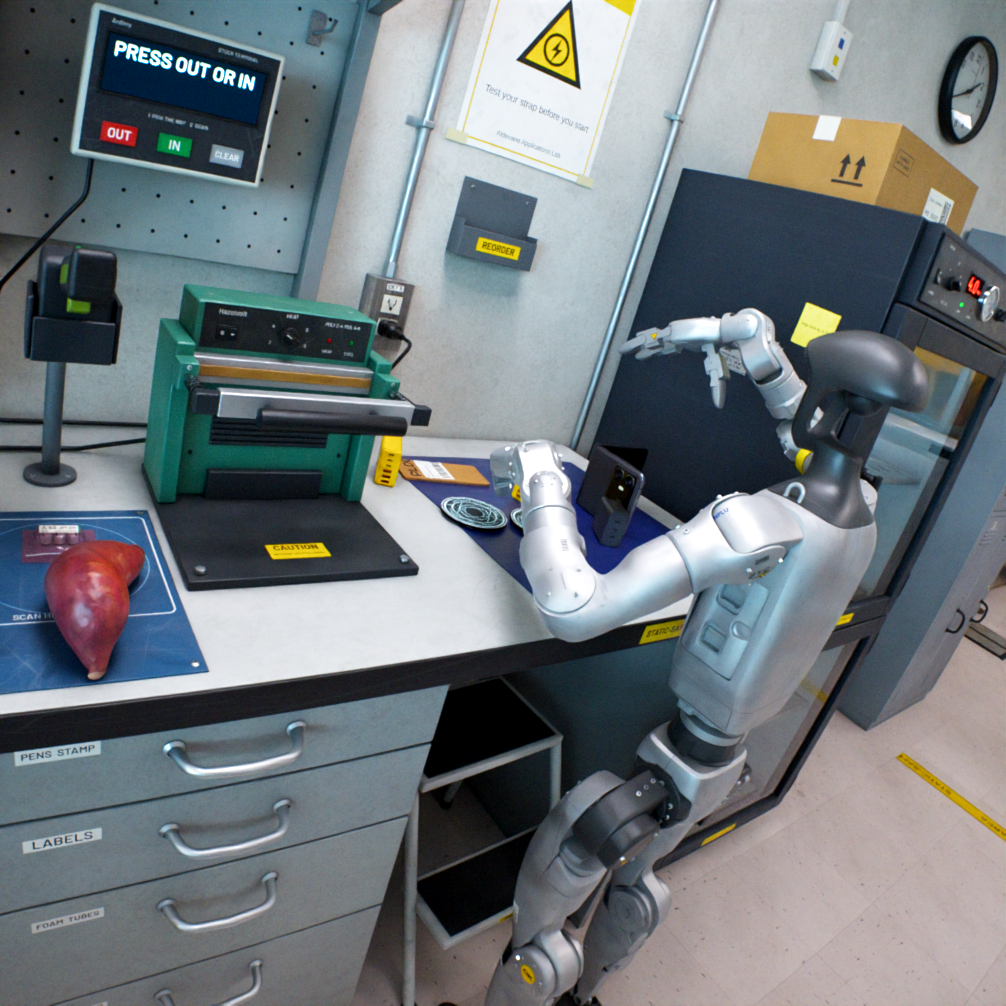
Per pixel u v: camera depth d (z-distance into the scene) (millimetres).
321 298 1115
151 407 839
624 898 1106
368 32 914
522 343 1379
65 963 648
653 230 1432
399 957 1276
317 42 899
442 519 1016
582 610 679
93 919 643
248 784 680
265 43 867
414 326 1232
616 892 1118
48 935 619
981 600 2625
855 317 1081
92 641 518
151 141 763
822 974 1453
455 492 1121
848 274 1087
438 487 1120
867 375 690
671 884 1620
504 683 1450
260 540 795
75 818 580
